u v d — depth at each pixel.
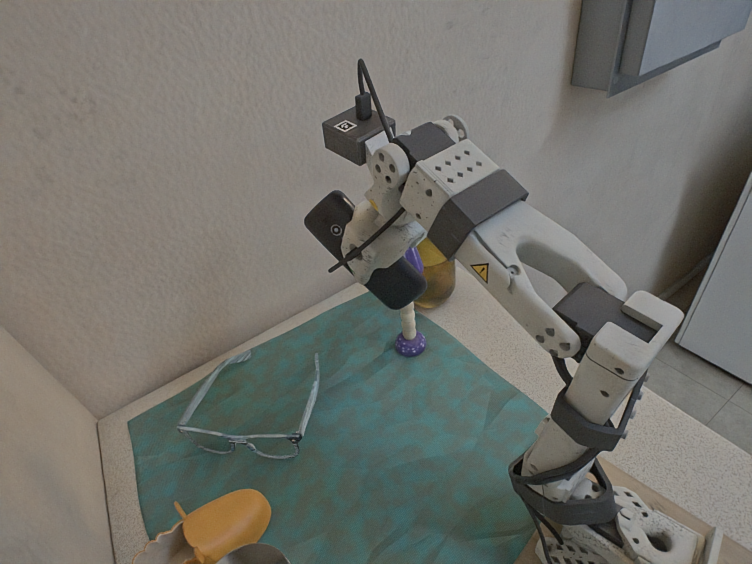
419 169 0.229
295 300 0.638
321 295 0.663
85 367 0.502
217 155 0.474
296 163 0.534
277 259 0.585
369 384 0.515
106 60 0.380
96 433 0.518
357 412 0.487
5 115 0.358
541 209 0.906
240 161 0.492
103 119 0.399
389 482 0.419
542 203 0.898
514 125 0.732
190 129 0.446
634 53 0.654
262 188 0.524
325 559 0.373
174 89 0.421
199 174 0.473
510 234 0.230
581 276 0.231
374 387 0.511
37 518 0.327
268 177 0.521
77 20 0.356
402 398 0.493
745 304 1.283
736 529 0.348
